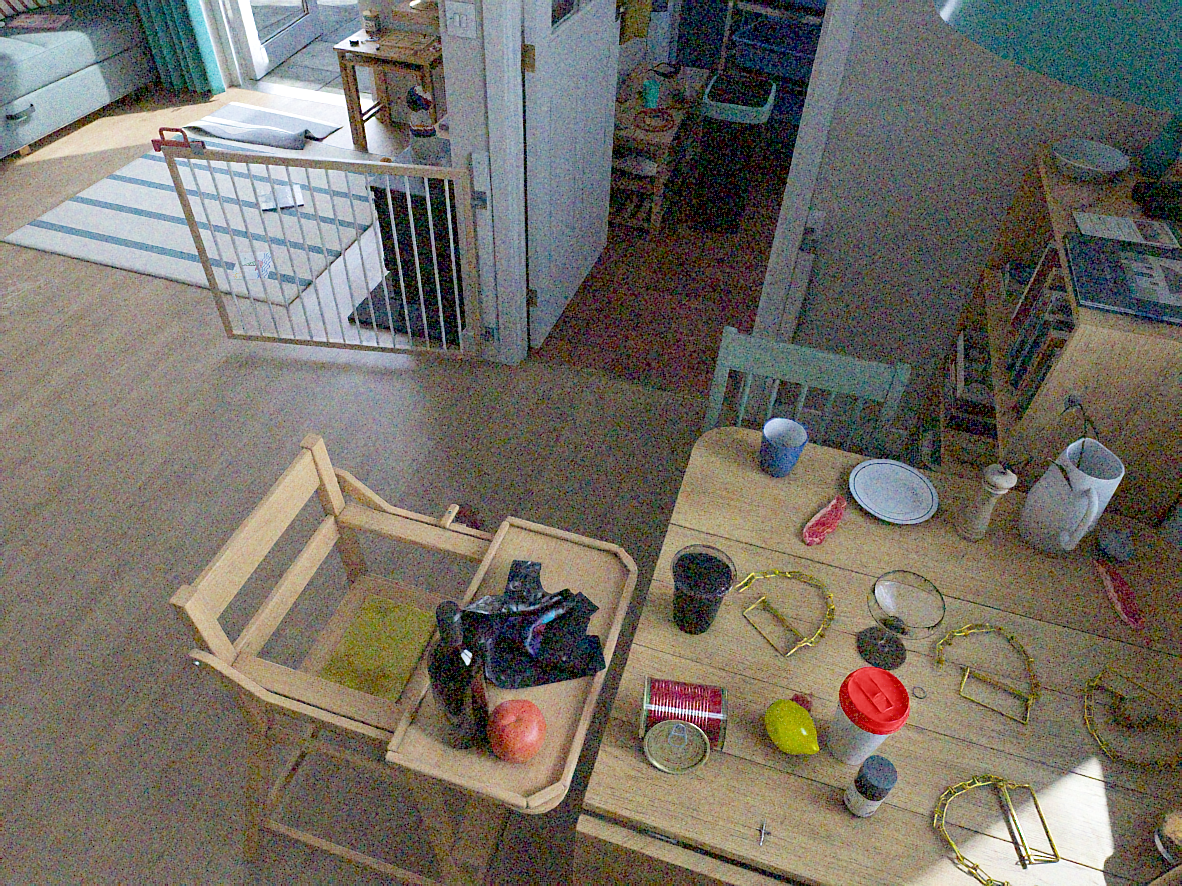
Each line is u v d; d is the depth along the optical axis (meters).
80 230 3.472
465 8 2.104
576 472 2.541
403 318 3.052
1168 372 1.357
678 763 1.106
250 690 1.173
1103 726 1.182
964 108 1.910
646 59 4.994
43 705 1.921
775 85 3.422
